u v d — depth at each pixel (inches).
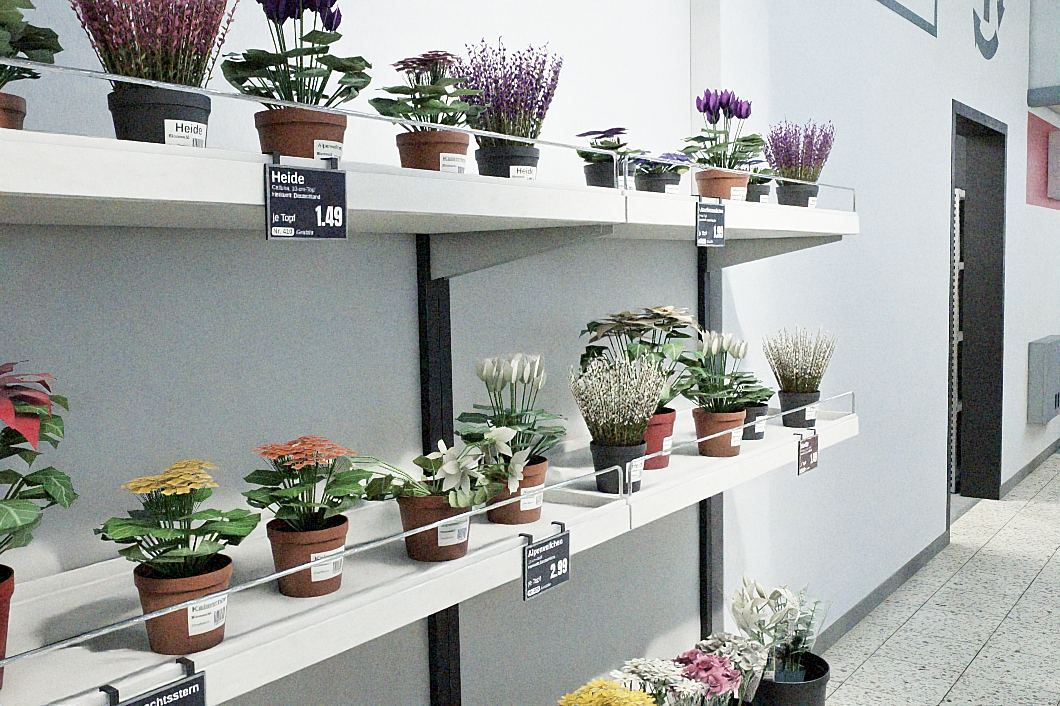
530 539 52.52
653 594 96.10
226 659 37.64
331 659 63.26
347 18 65.69
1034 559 181.03
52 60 40.60
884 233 155.57
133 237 51.41
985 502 224.60
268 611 44.35
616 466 59.93
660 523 96.74
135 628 42.57
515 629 78.64
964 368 228.20
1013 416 236.53
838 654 138.97
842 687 128.11
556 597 83.02
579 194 55.37
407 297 67.68
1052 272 270.64
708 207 67.41
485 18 76.92
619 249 89.11
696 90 103.17
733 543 107.29
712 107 76.21
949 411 189.43
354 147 66.55
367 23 67.12
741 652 82.42
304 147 44.54
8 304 46.47
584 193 55.76
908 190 164.75
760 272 110.55
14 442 37.38
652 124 97.67
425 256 67.85
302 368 60.60
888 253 157.48
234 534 39.87
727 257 99.63
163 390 53.08
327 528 47.60
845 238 141.78
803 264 129.66
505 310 76.29
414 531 45.97
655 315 73.56
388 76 68.85
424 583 46.34
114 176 33.35
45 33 41.10
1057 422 284.52
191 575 40.55
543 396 80.61
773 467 78.09
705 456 78.40
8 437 37.90
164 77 39.42
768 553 114.86
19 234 46.77
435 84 49.82
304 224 39.72
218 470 56.02
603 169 63.58
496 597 76.57
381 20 68.15
